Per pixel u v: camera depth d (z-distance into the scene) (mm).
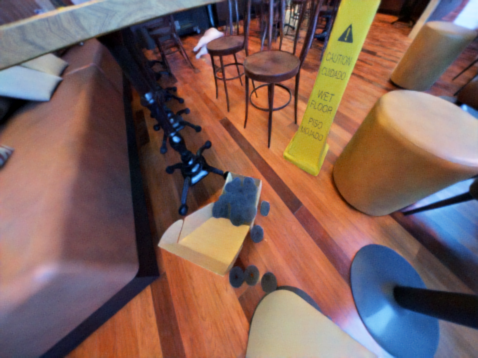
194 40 2928
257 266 660
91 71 935
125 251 477
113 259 418
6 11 924
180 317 577
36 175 395
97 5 187
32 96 656
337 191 826
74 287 323
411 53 1185
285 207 801
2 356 288
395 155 451
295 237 713
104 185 531
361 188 628
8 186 379
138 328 563
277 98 1399
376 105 525
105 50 1440
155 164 1057
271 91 751
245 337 532
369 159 546
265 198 840
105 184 538
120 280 438
